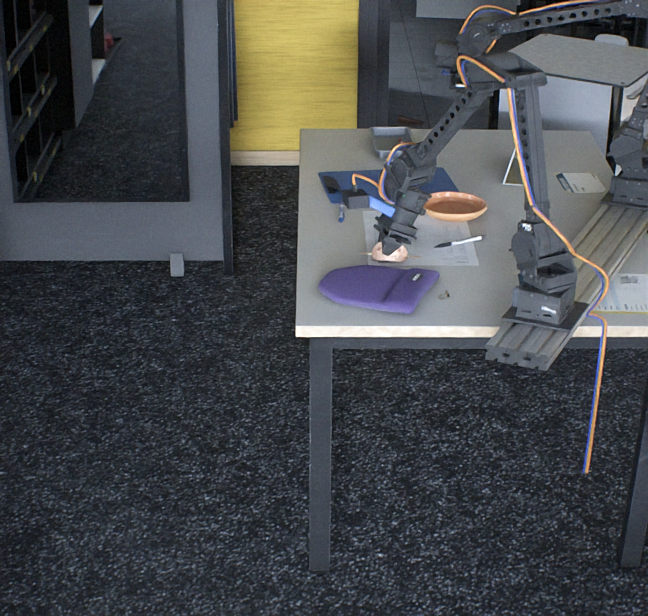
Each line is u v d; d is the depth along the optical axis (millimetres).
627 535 3210
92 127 4495
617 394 4042
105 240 4716
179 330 4406
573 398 4022
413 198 3120
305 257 3209
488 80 2740
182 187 4604
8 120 4480
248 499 3546
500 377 4136
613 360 4233
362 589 3205
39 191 4606
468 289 3057
